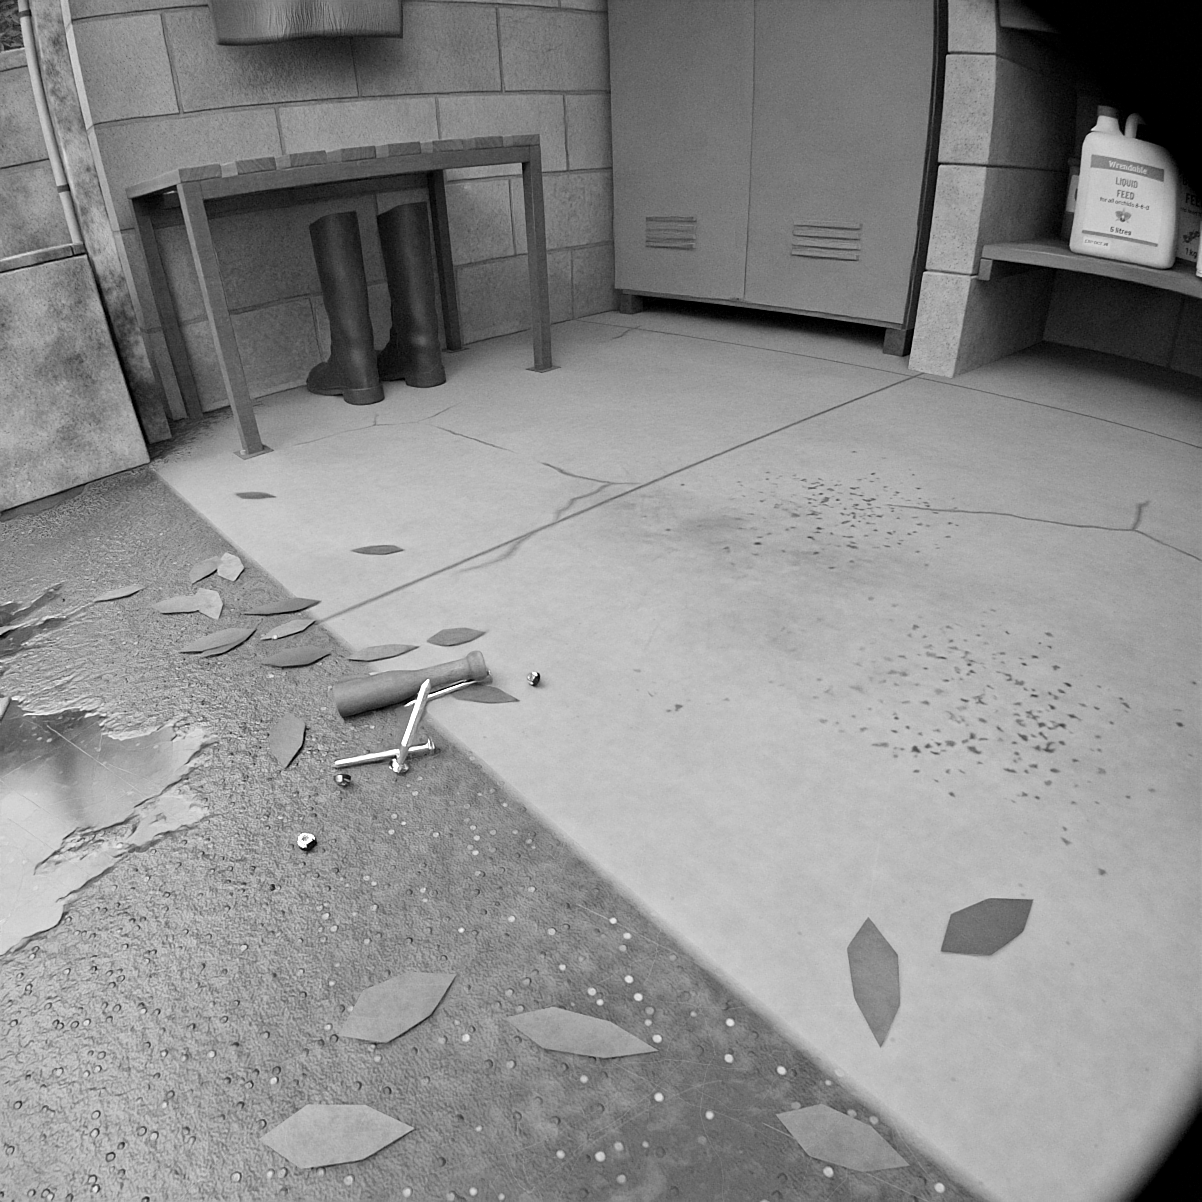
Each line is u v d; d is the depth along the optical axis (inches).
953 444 42.92
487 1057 15.54
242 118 54.71
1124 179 40.53
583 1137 13.98
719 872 19.04
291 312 64.28
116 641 31.77
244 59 52.68
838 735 22.89
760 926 17.58
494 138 52.48
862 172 55.81
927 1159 12.74
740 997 16.13
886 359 60.38
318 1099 15.01
